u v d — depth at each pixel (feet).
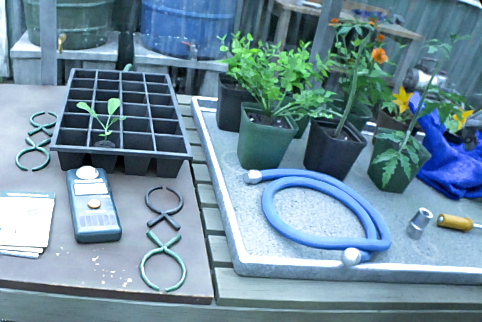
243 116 2.092
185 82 9.558
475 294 1.430
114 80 2.716
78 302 1.605
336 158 1.947
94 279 1.583
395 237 1.721
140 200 1.972
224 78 2.513
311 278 1.542
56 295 1.599
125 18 8.722
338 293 1.496
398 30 6.305
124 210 1.912
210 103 2.741
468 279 1.442
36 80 7.894
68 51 7.391
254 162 2.103
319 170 2.033
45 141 2.357
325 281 1.551
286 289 1.527
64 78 9.896
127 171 2.118
